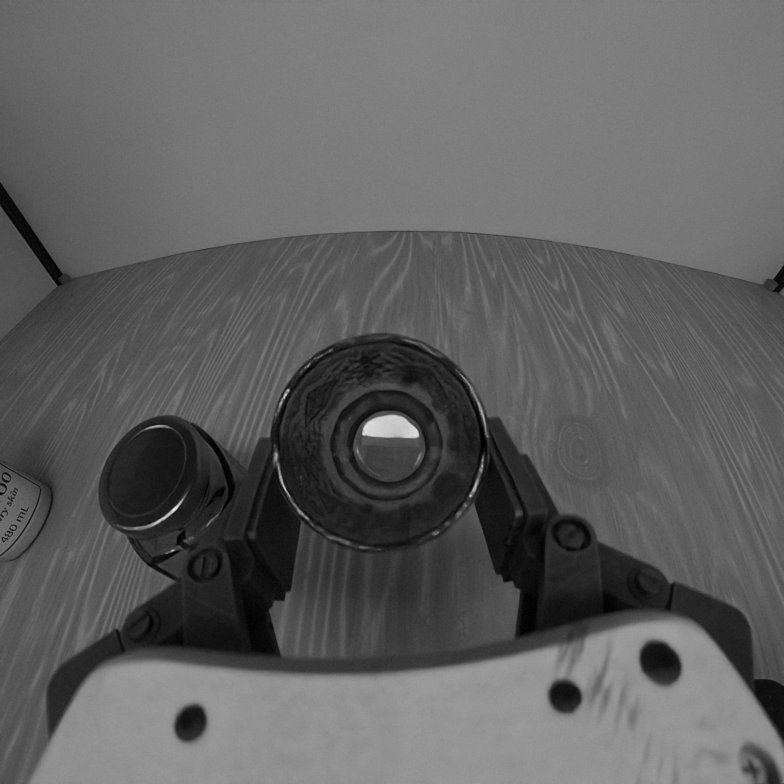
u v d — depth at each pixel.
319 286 0.384
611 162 0.343
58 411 0.279
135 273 0.481
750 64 0.199
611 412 0.255
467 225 0.460
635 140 0.310
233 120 0.334
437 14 0.235
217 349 0.323
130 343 0.345
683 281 0.406
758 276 0.415
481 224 0.456
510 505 0.072
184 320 0.363
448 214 0.448
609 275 0.400
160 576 0.180
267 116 0.334
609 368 0.287
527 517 0.066
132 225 0.448
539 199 0.410
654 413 0.251
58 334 0.385
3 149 0.300
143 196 0.409
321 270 0.408
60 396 0.294
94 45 0.227
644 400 0.261
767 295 0.401
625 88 0.263
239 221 0.463
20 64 0.220
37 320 0.429
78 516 0.203
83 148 0.328
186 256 0.491
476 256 0.420
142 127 0.322
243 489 0.077
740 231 0.364
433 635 0.163
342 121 0.345
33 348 0.369
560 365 0.291
